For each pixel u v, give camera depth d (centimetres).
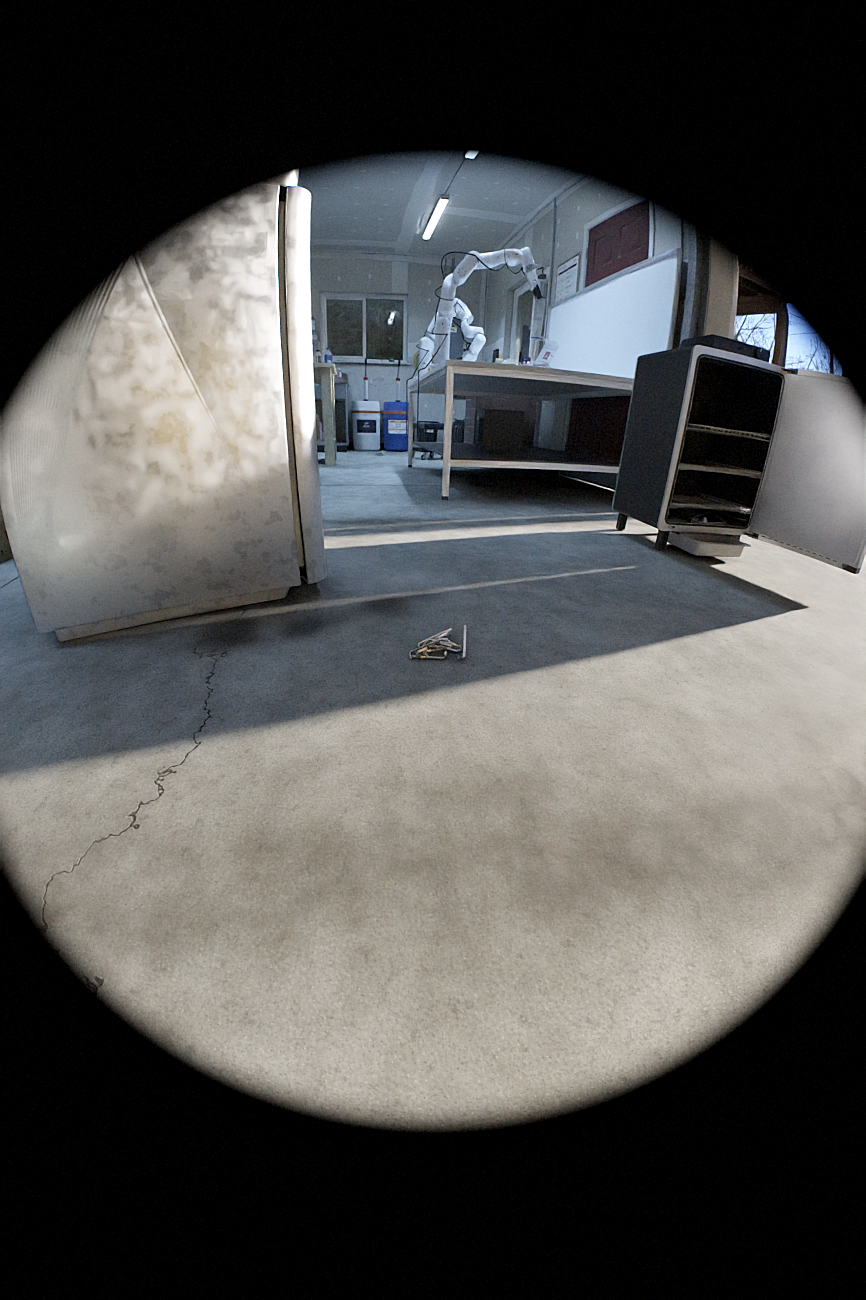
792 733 62.9
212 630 88.4
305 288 77.4
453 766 56.0
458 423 487.2
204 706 65.2
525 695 71.1
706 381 161.7
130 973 30.7
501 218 388.3
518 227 408.0
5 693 64.4
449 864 43.3
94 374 64.4
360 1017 30.3
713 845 45.1
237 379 77.7
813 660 85.2
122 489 75.0
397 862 43.3
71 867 38.8
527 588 116.9
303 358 82.7
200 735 59.2
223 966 32.8
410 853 44.3
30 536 69.0
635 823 48.2
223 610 97.5
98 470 71.4
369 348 1076.6
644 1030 28.9
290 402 87.1
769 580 135.1
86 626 83.3
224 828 45.7
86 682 69.1
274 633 88.1
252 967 33.0
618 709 68.3
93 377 64.5
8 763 50.4
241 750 57.0
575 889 40.9
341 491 258.4
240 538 90.9
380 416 603.8
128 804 47.3
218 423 79.3
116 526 76.9
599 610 104.8
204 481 82.4
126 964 31.3
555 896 40.2
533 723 64.5
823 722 65.4
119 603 82.7
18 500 65.5
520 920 38.0
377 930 36.8
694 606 110.0
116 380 66.9
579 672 78.2
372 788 52.1
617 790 52.8
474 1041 28.9
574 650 85.8
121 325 63.2
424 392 373.1
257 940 35.2
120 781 50.3
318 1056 27.4
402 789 52.2
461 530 175.8
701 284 196.9
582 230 300.1
